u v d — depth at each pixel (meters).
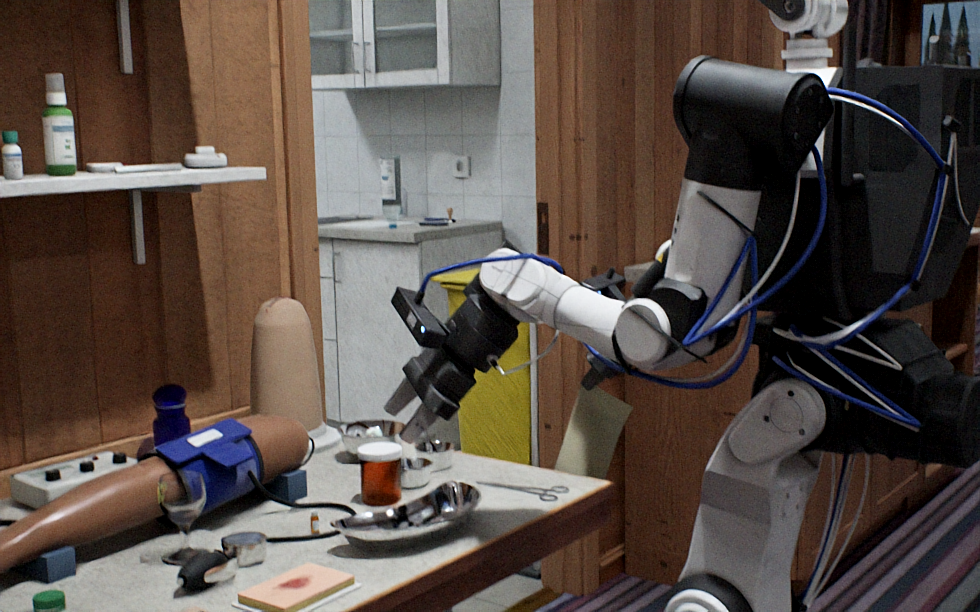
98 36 1.937
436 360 1.610
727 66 1.328
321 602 1.421
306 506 1.778
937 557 3.532
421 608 1.524
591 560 3.302
